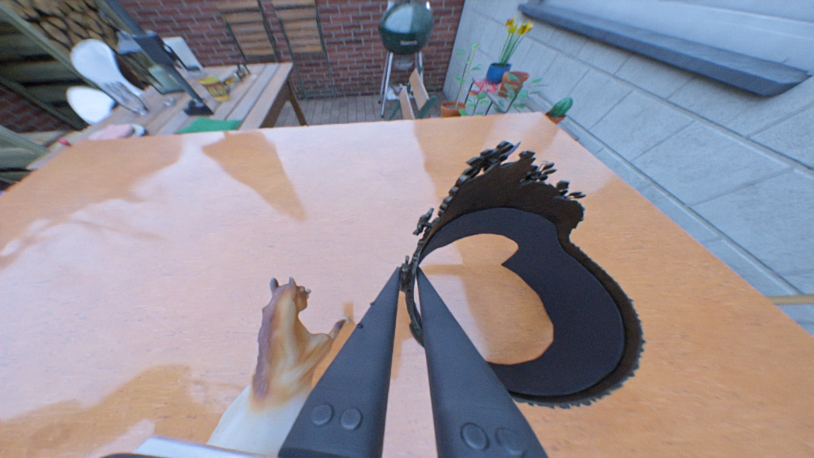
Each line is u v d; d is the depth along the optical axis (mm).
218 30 1967
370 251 312
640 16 768
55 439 200
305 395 139
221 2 1779
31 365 239
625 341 166
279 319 124
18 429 206
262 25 1922
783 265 496
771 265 512
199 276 298
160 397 216
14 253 337
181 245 333
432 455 184
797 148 468
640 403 198
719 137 571
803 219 468
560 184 140
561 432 189
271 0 1798
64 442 199
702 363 215
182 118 865
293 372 129
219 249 325
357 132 520
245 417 117
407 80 2462
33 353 246
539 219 182
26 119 1713
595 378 158
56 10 1491
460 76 2073
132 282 297
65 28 1520
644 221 324
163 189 418
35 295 291
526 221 191
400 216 350
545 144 457
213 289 286
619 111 792
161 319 264
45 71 1550
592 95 881
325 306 265
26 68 1527
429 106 691
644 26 759
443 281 279
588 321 200
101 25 1737
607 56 814
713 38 613
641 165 741
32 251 338
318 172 430
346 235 331
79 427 205
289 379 127
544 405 143
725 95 555
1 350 250
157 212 380
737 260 560
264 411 119
